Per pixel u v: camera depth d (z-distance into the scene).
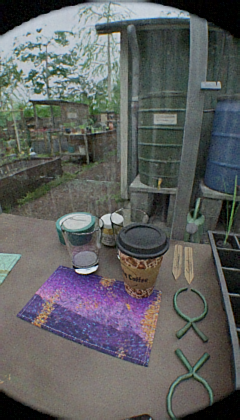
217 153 1.663
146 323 0.275
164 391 0.192
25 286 0.343
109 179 3.769
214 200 1.778
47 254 0.430
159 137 1.646
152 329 0.266
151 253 0.256
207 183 1.866
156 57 1.864
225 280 0.307
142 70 1.965
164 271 0.377
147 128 1.678
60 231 0.442
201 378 0.196
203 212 1.864
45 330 0.266
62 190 3.206
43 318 0.282
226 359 0.219
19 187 2.701
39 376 0.206
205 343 0.243
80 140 5.289
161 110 1.541
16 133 7.399
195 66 0.312
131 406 0.178
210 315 0.283
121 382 0.204
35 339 0.252
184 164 0.399
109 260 0.409
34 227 0.541
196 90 0.330
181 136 1.625
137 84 1.971
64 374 0.211
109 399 0.186
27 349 0.238
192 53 0.303
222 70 1.732
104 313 0.292
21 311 0.291
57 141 6.715
